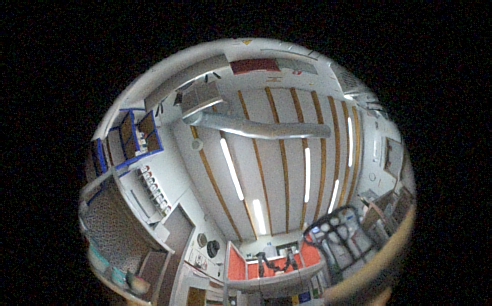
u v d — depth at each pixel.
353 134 1.271
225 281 1.024
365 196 1.536
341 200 2.565
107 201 0.303
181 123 1.423
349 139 1.349
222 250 3.116
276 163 2.122
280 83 0.795
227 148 1.790
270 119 1.524
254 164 2.146
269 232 3.535
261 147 1.913
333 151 1.772
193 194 2.275
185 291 0.976
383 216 0.329
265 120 1.545
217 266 2.481
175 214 1.653
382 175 0.913
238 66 0.301
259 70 0.342
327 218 0.519
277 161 2.093
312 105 1.147
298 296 1.485
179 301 0.809
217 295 1.139
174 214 1.625
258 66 0.301
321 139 1.616
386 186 0.828
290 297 0.938
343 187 2.332
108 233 0.269
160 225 0.782
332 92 0.561
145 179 0.861
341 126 1.270
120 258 0.335
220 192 2.559
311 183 2.390
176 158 1.707
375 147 0.824
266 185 2.458
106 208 0.285
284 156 1.881
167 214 1.232
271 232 3.305
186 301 0.791
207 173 2.091
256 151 1.839
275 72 0.472
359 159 1.690
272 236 3.446
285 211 2.961
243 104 1.233
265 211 2.948
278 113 1.423
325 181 2.324
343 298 0.055
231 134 1.733
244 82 0.767
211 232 2.760
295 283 1.423
